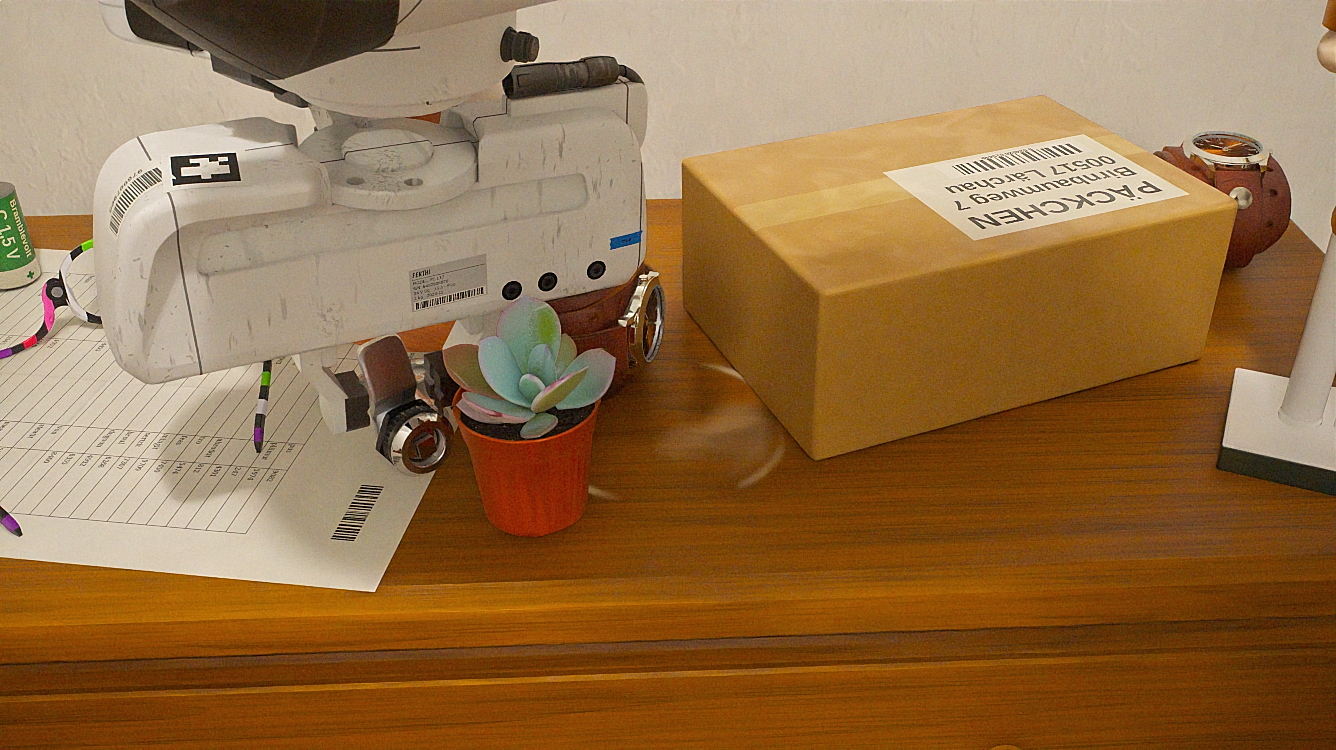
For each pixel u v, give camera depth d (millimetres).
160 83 716
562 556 485
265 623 468
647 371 592
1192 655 506
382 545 491
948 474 524
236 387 584
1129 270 545
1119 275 544
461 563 482
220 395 578
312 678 493
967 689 510
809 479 522
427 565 481
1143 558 480
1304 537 489
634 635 475
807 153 597
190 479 527
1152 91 741
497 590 472
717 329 599
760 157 594
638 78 493
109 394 580
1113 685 512
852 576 476
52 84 714
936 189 563
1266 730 530
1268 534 491
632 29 710
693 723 514
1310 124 756
